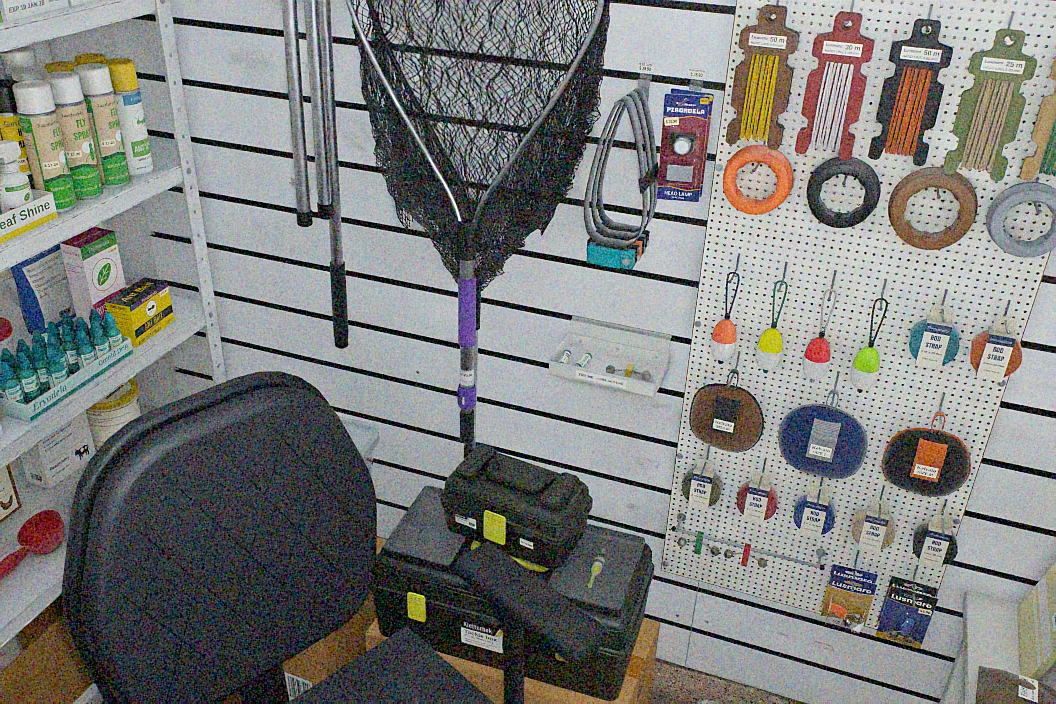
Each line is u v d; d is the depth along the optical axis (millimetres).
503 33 1529
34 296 1826
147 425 1179
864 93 1379
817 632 1863
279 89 1726
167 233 1983
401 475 2068
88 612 1161
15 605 1670
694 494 1748
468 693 1433
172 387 2228
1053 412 1510
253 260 1934
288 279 1925
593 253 1503
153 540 1181
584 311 1714
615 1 1456
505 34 1528
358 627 1867
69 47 1875
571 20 1481
